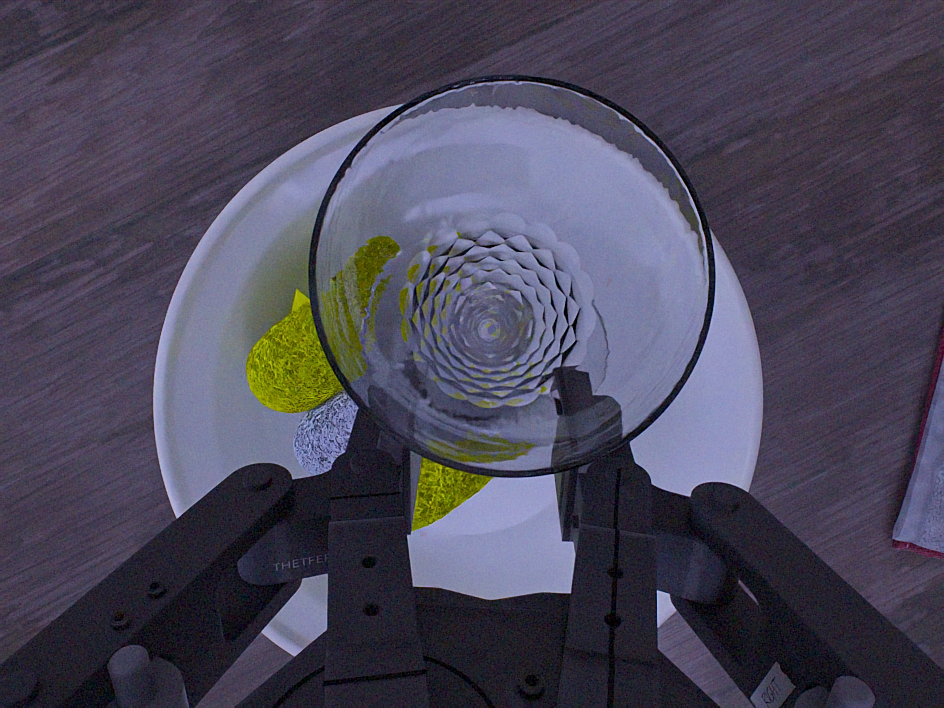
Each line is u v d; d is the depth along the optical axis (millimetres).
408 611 102
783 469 435
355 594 104
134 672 98
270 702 95
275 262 371
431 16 402
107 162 400
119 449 415
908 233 426
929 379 435
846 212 423
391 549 112
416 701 87
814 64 414
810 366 430
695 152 416
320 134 347
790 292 426
